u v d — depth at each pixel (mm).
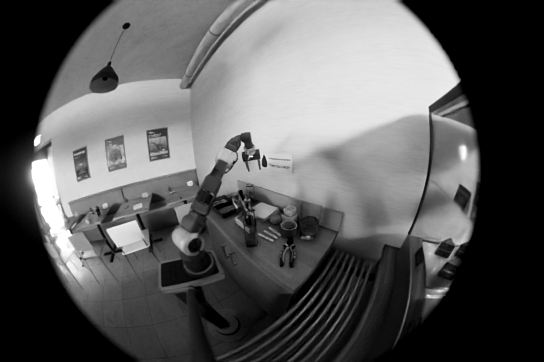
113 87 517
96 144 1090
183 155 2443
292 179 808
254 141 1010
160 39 727
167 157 2203
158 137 2011
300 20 398
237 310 740
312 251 499
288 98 689
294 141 737
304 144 691
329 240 543
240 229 721
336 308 250
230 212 866
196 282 304
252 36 717
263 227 729
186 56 1336
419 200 240
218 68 1218
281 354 112
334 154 570
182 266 361
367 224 469
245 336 465
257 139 979
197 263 322
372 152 418
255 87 864
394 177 348
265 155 942
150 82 1605
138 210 1185
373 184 436
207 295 877
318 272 609
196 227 343
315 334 168
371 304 152
